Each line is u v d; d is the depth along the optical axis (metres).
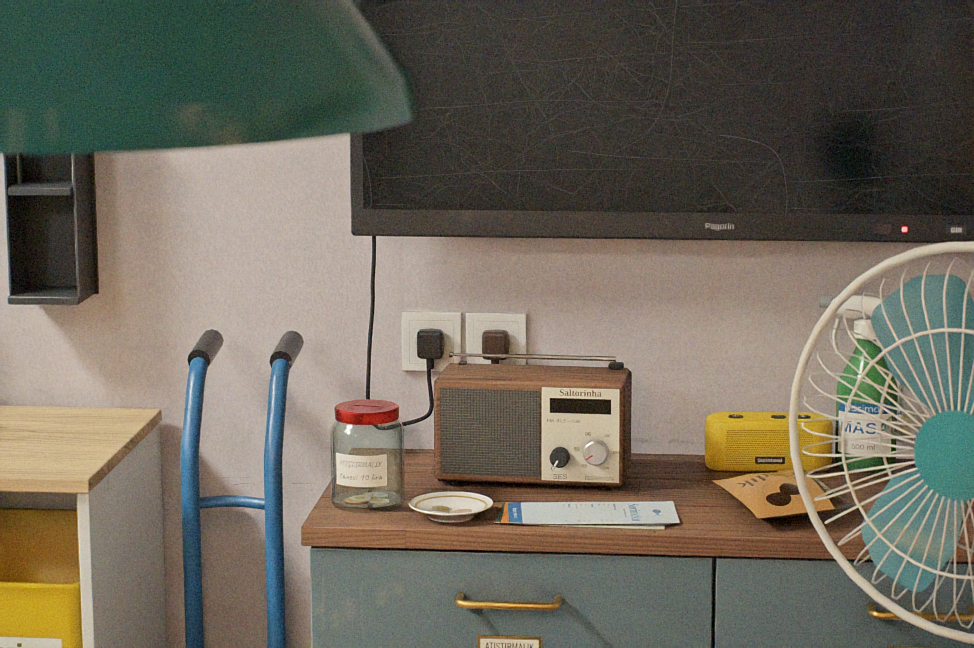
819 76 3.086
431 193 3.168
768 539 2.856
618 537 2.875
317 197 3.265
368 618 2.931
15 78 1.065
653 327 3.252
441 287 3.271
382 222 3.183
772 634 2.882
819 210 3.120
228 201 3.278
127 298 3.319
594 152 3.135
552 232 3.162
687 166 3.126
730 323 3.240
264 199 3.273
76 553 3.356
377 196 3.176
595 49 3.109
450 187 3.164
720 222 3.137
